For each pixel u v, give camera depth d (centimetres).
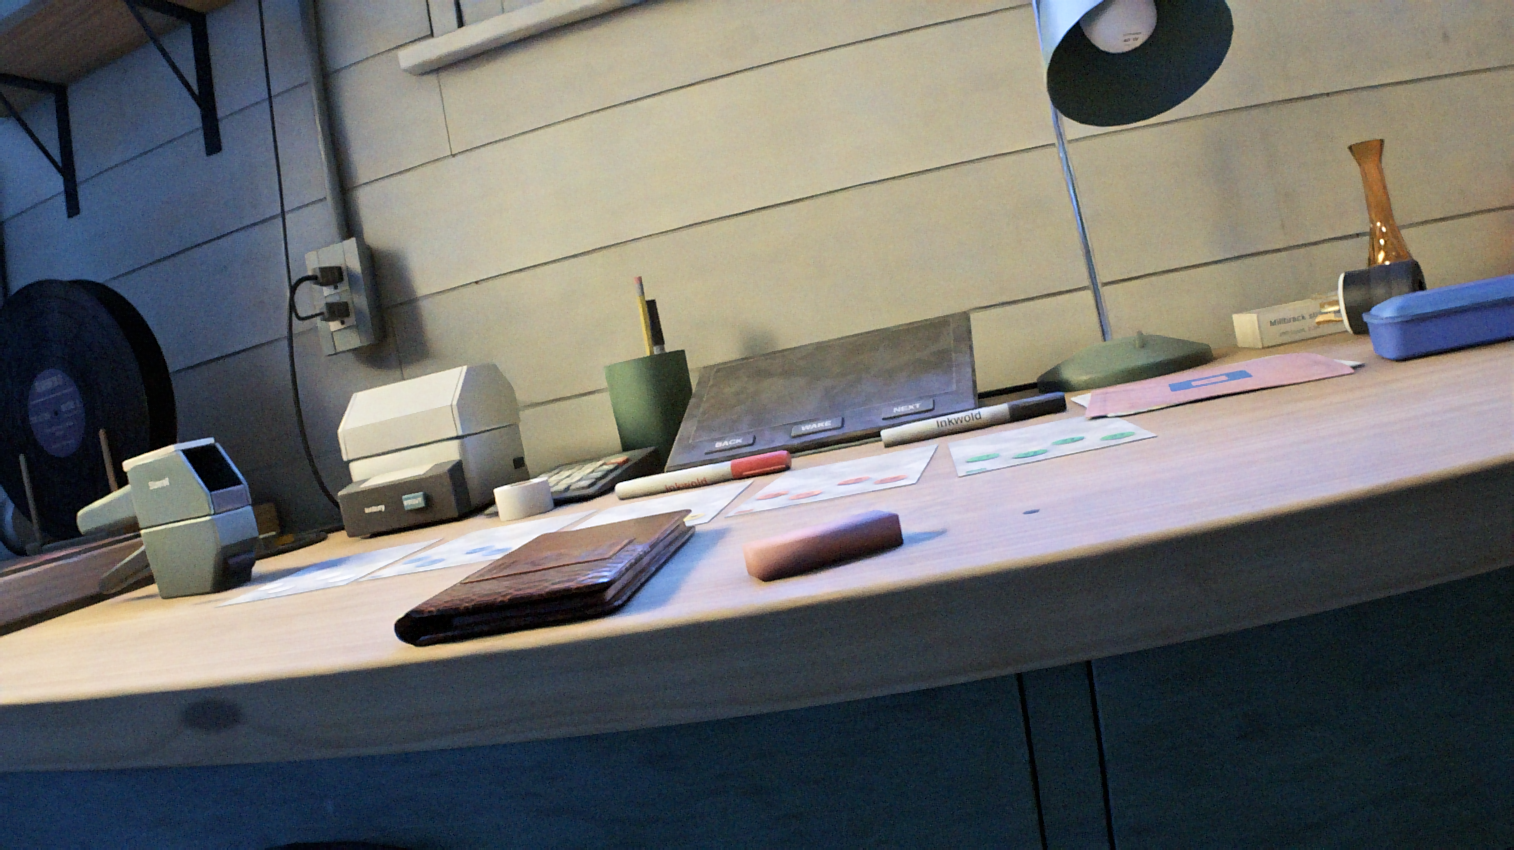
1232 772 35.8
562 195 108.9
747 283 106.2
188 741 40.2
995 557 33.7
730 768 39.5
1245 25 93.8
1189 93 74.8
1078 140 98.6
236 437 120.1
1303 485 32.9
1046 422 67.5
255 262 117.1
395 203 112.7
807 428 80.9
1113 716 36.5
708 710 35.4
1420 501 30.1
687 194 106.4
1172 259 97.9
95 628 63.6
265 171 115.7
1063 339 100.8
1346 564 30.8
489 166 110.2
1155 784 36.5
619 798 40.6
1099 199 98.6
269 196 115.9
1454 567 30.0
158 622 60.5
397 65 111.1
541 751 41.0
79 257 122.8
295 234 115.7
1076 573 32.6
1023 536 35.8
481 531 74.5
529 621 37.9
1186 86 74.9
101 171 120.8
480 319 112.1
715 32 104.0
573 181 108.5
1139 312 99.1
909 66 100.8
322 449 117.7
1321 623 34.7
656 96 106.1
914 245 102.6
